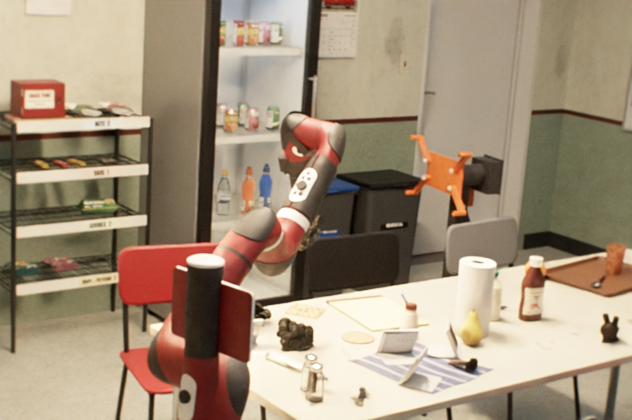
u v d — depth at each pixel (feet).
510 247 16.050
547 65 24.113
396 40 21.530
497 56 23.910
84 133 18.186
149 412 12.383
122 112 17.689
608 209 24.003
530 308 12.243
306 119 10.797
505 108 24.404
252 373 10.318
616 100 23.583
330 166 10.463
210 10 16.711
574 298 13.240
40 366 16.624
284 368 10.491
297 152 10.839
